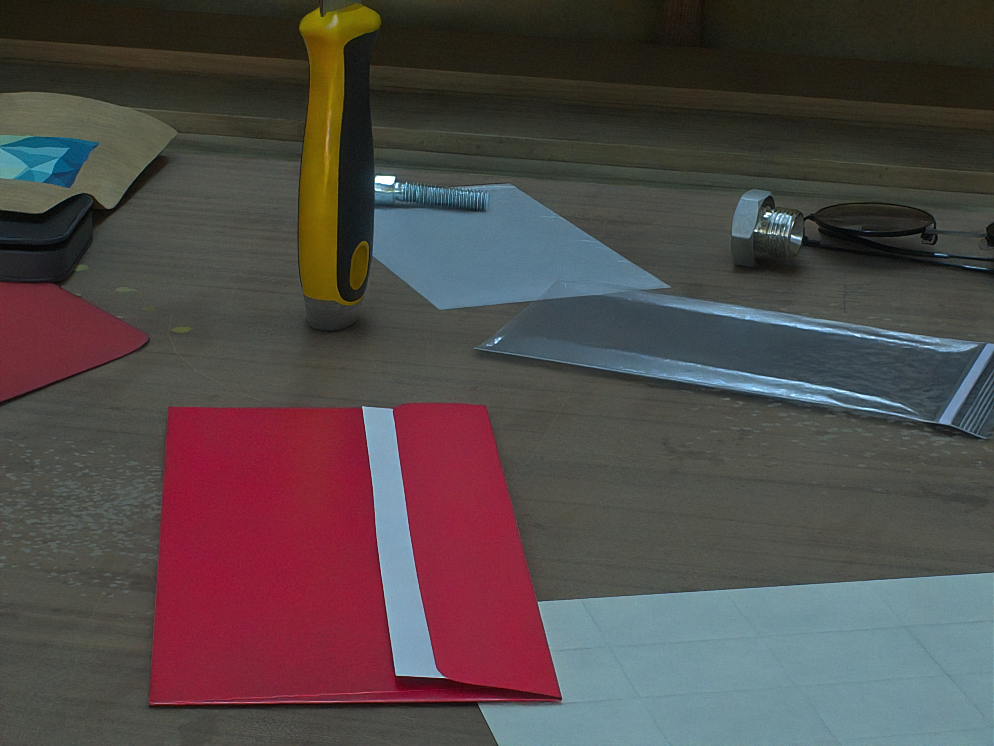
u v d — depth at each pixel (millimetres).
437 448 851
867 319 1013
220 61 2562
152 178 1158
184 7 2877
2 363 917
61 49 2581
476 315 997
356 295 971
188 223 1096
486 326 985
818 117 2500
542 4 2821
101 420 876
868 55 2792
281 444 856
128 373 920
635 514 818
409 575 754
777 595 764
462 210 1131
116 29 2644
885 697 705
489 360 949
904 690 709
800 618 750
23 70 2548
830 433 893
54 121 1165
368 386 918
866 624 748
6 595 743
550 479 843
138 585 753
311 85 942
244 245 1069
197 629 723
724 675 713
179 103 2450
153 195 1133
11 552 771
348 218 953
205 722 675
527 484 838
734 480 849
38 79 2516
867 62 2646
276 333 967
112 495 815
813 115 2499
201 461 839
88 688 691
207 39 2618
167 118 2426
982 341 993
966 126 2483
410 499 807
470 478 830
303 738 669
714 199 1165
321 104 940
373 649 715
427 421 874
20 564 763
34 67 2561
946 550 802
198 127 2425
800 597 764
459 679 693
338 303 965
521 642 719
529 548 790
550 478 844
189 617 730
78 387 905
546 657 713
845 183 2361
